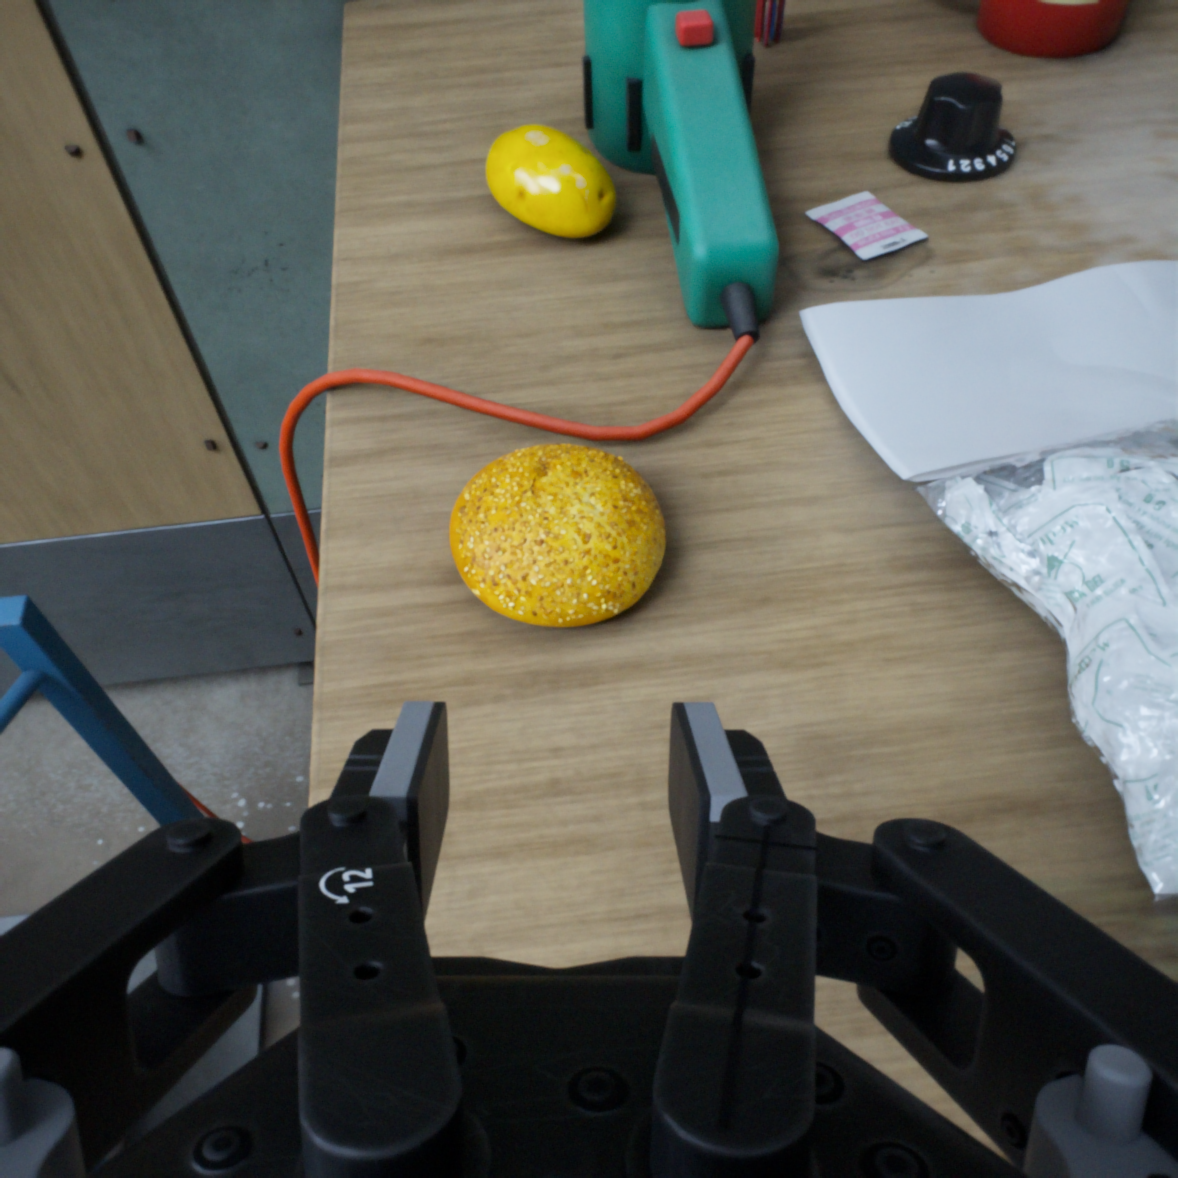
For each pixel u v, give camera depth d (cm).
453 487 38.7
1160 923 27.4
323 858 12.3
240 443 95.8
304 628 119.8
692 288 42.0
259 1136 8.4
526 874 29.1
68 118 70.4
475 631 34.5
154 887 11.7
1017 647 33.1
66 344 84.9
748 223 40.8
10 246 77.4
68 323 83.4
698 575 35.5
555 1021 9.8
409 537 37.2
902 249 46.6
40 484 97.1
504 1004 10.0
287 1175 8.1
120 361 86.9
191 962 12.5
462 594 35.5
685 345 43.2
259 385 90.6
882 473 38.1
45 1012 9.9
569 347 43.4
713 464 38.8
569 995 10.1
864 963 12.9
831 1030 26.2
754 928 10.2
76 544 104.2
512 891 28.8
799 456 38.8
